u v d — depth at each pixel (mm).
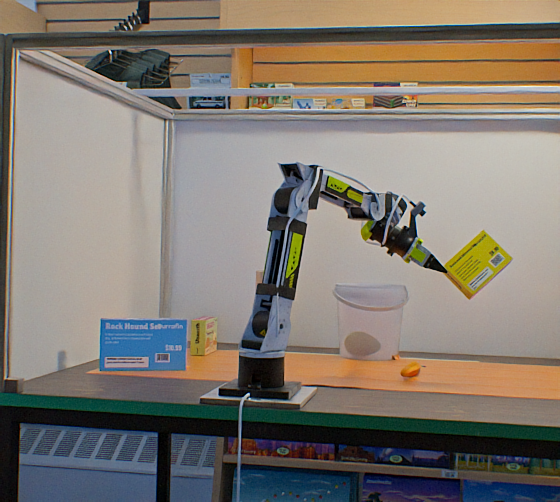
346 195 1953
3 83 1814
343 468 2976
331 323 2740
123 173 2492
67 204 2146
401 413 1693
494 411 1739
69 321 2173
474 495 3123
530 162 2632
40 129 2001
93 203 2296
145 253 2680
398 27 1664
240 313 2794
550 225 2621
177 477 3426
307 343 2754
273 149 2778
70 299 2176
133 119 2557
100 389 1875
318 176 1838
